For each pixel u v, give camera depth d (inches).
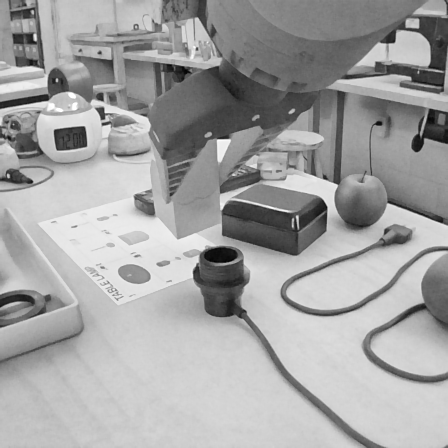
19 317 15.78
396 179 113.64
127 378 14.17
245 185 28.51
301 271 19.73
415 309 16.83
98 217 25.08
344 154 125.13
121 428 12.37
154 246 21.96
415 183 109.47
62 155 33.26
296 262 20.42
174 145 13.29
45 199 27.70
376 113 113.36
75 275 19.74
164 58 143.09
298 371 14.34
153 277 19.49
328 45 9.52
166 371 14.46
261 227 21.40
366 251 20.62
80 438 12.02
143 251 21.54
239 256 16.64
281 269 19.92
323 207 22.23
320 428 12.28
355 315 16.86
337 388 13.62
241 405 13.13
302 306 17.13
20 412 12.78
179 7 13.15
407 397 13.12
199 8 13.47
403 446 11.55
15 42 315.68
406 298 17.70
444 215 105.16
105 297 18.22
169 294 18.37
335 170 114.41
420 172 107.59
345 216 23.08
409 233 21.63
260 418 12.68
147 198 25.28
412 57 101.23
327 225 23.67
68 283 19.17
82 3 202.59
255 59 10.40
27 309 17.27
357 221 22.90
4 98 57.12
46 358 14.96
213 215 19.90
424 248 21.25
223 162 18.50
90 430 12.28
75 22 203.72
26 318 15.73
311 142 91.36
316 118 116.05
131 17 201.05
